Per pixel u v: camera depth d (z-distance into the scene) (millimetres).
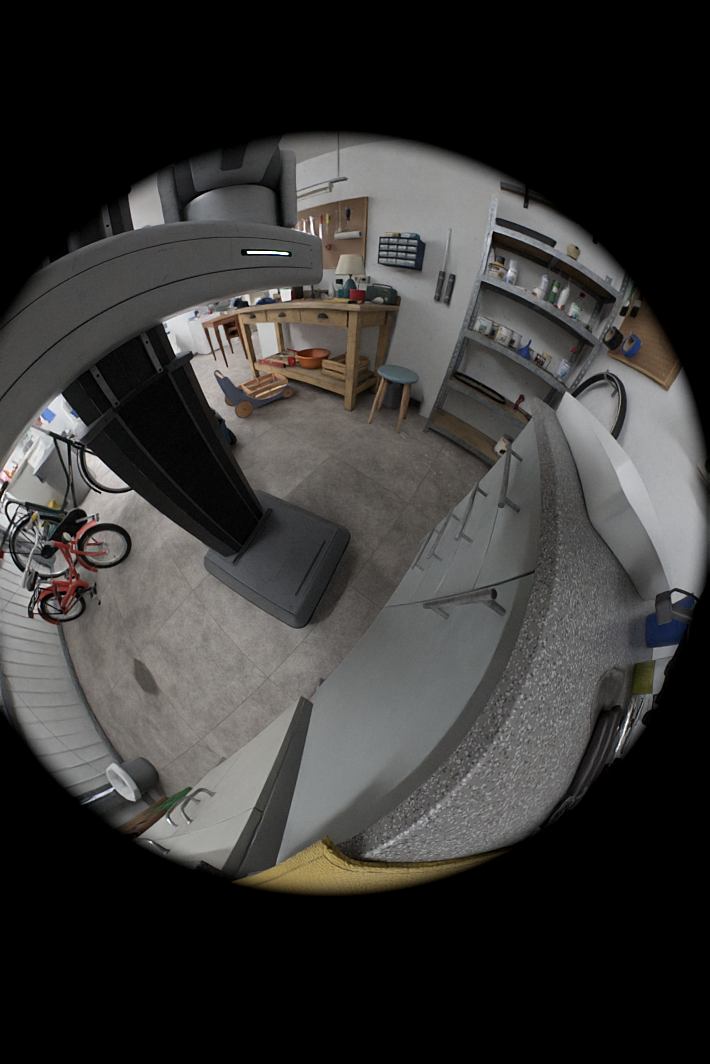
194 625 819
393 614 559
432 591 405
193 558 1000
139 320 62
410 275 764
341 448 1394
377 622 660
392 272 806
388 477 1266
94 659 573
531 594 109
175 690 623
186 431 347
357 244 680
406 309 1023
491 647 135
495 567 225
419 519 1116
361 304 843
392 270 791
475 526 392
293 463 1327
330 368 1486
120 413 197
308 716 457
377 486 1230
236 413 1525
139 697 543
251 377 2097
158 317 75
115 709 436
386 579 955
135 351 169
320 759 176
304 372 1634
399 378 1106
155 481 321
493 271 341
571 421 170
